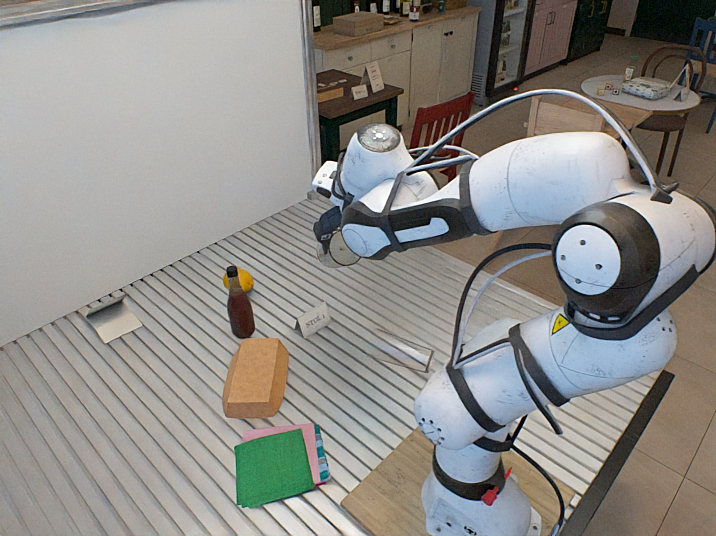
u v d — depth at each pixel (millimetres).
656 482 1776
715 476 1788
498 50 4506
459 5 4307
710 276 2718
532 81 5504
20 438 1134
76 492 1030
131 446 1104
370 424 1145
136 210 1484
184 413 1173
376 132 814
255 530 967
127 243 1504
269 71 1626
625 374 557
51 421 1171
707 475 1792
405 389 1224
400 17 4023
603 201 509
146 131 1411
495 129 4407
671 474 1799
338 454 1084
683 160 3884
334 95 2789
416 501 981
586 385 593
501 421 696
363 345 1344
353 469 1056
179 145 1501
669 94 2817
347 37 3485
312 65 1708
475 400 681
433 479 924
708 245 530
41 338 1376
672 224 492
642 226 471
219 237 1747
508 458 1053
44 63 1166
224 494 1026
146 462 1085
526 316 1437
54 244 1349
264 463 1050
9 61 1114
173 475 1048
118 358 1331
